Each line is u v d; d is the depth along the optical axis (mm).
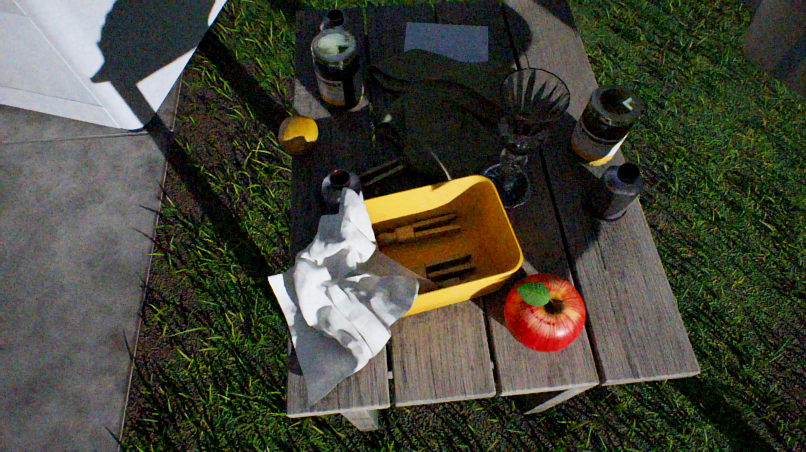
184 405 1065
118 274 1205
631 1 1708
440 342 516
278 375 1098
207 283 1191
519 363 507
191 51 1510
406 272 519
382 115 645
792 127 1454
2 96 1374
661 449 1038
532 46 724
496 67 669
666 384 1101
